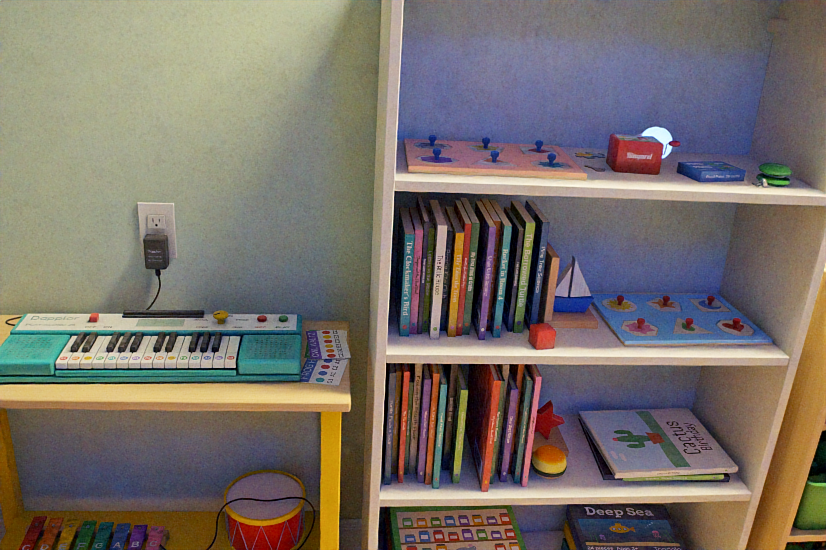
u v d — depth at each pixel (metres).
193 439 1.672
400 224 1.371
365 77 1.409
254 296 1.556
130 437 1.657
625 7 1.375
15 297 1.513
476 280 1.378
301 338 1.404
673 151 1.487
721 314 1.482
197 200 1.470
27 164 1.416
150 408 1.252
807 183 1.307
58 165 1.421
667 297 1.501
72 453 1.660
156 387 1.286
